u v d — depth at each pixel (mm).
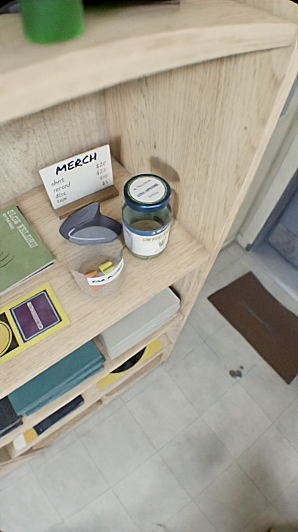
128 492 1214
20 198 559
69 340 411
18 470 1233
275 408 1435
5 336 407
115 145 592
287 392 1479
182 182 456
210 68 283
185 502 1196
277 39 183
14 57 114
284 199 1516
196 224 489
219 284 1826
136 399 1447
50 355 398
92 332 419
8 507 1129
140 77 391
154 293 466
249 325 1674
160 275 474
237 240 1997
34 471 1238
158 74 356
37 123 472
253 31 164
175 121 385
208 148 361
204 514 1166
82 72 124
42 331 414
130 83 420
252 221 1759
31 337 409
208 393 1473
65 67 117
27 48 120
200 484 1240
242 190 359
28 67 107
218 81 285
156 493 1215
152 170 517
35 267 464
